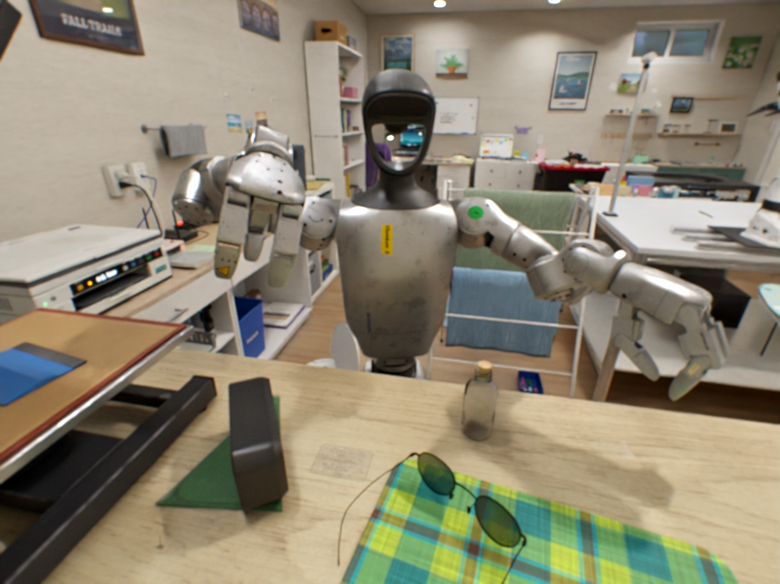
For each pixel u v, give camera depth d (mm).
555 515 380
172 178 1914
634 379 2034
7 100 1214
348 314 690
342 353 1937
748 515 385
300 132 3271
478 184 4975
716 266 1441
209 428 482
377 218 617
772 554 350
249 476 352
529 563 339
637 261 1493
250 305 2049
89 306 1125
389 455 447
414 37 4789
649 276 397
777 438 478
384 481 415
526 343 1706
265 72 2656
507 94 4869
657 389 1961
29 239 1191
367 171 4362
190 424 487
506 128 5028
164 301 1264
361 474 423
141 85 1691
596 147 4923
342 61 3865
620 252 434
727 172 4487
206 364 604
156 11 1733
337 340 1983
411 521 372
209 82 2115
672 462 443
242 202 412
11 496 359
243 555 344
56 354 407
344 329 1904
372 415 506
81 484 364
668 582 326
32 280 927
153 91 1756
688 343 369
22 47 1241
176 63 1874
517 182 4861
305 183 2626
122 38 1573
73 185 1440
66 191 1417
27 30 1251
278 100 2863
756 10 4117
